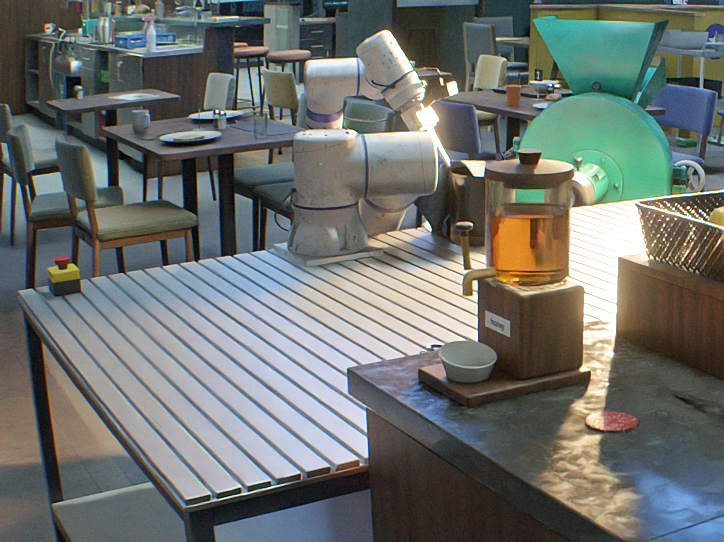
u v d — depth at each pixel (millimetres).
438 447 1465
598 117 3955
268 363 2135
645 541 1195
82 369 2044
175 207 4798
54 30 11831
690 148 8637
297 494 1706
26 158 4968
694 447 1428
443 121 5501
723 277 1657
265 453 1745
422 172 2867
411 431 1516
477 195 2969
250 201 7220
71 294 2504
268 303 2487
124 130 5129
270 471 1686
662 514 1254
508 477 1346
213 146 4632
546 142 4011
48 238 6223
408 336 2310
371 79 2996
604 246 3064
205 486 1648
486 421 1478
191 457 1712
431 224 3079
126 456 3500
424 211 3042
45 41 10561
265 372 2081
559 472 1344
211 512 1620
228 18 8108
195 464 1689
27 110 11887
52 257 5815
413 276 2749
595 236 3167
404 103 2971
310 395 2000
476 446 1403
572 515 1258
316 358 2165
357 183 2822
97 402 1930
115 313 2379
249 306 2461
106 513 2633
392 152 2837
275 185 5258
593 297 2616
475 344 1605
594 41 3901
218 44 8019
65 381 4087
